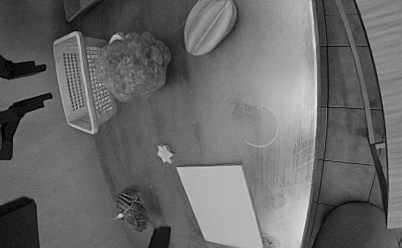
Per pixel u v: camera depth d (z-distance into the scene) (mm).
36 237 80
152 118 510
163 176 557
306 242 1257
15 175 514
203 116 422
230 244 481
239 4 313
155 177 580
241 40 332
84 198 723
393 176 369
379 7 301
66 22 621
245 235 443
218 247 528
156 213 645
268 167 374
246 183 402
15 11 471
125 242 884
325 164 1057
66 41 490
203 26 296
